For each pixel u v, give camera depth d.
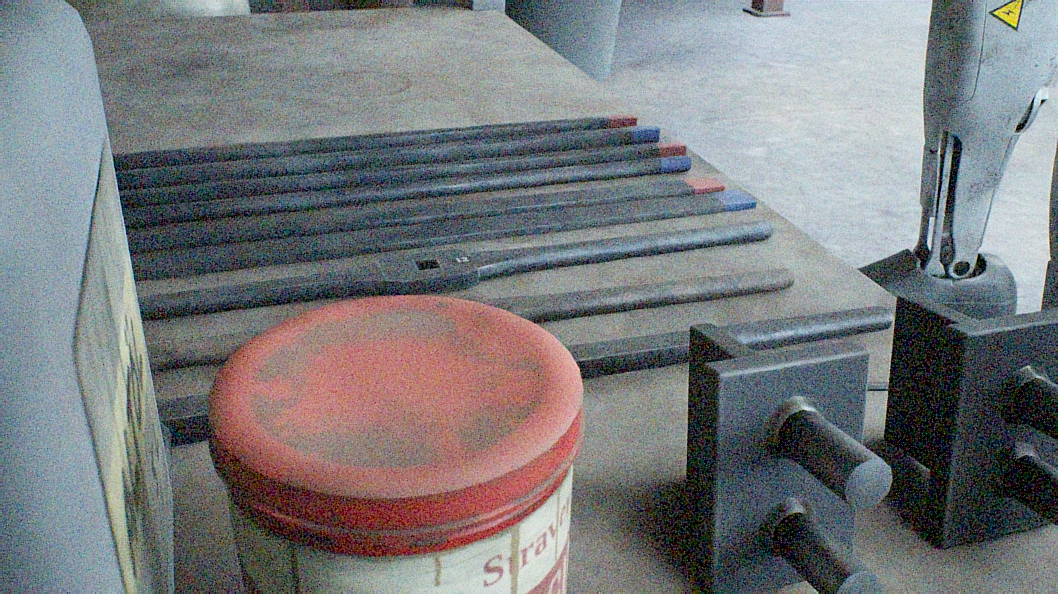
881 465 0.311
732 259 0.629
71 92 0.248
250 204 0.668
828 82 1.630
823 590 0.328
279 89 0.942
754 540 0.360
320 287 0.563
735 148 1.325
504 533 0.254
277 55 1.055
